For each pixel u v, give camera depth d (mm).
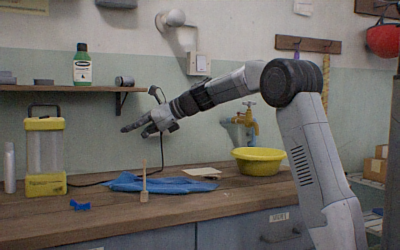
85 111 1249
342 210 667
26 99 1160
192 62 1382
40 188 991
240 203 988
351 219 675
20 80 1146
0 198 977
